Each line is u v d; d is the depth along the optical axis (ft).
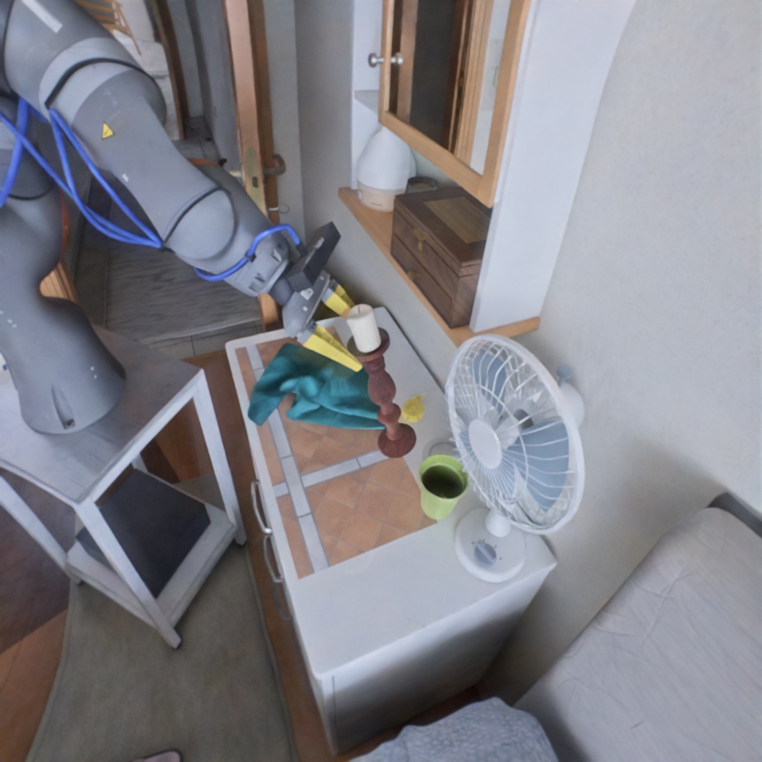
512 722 2.283
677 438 1.805
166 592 4.363
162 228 1.859
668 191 1.607
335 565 2.601
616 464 2.163
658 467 1.926
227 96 10.073
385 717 3.498
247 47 2.930
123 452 3.073
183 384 3.524
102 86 1.745
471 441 2.061
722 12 1.420
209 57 11.996
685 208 1.562
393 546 2.698
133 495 4.717
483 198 1.895
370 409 3.346
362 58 2.942
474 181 1.926
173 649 4.439
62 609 4.653
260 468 3.034
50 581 4.844
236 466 6.071
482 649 3.333
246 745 3.925
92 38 1.747
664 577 1.537
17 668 4.351
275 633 4.651
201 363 7.428
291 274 1.979
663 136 1.576
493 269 2.096
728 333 1.519
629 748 1.905
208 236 1.894
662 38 1.536
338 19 4.035
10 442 3.044
